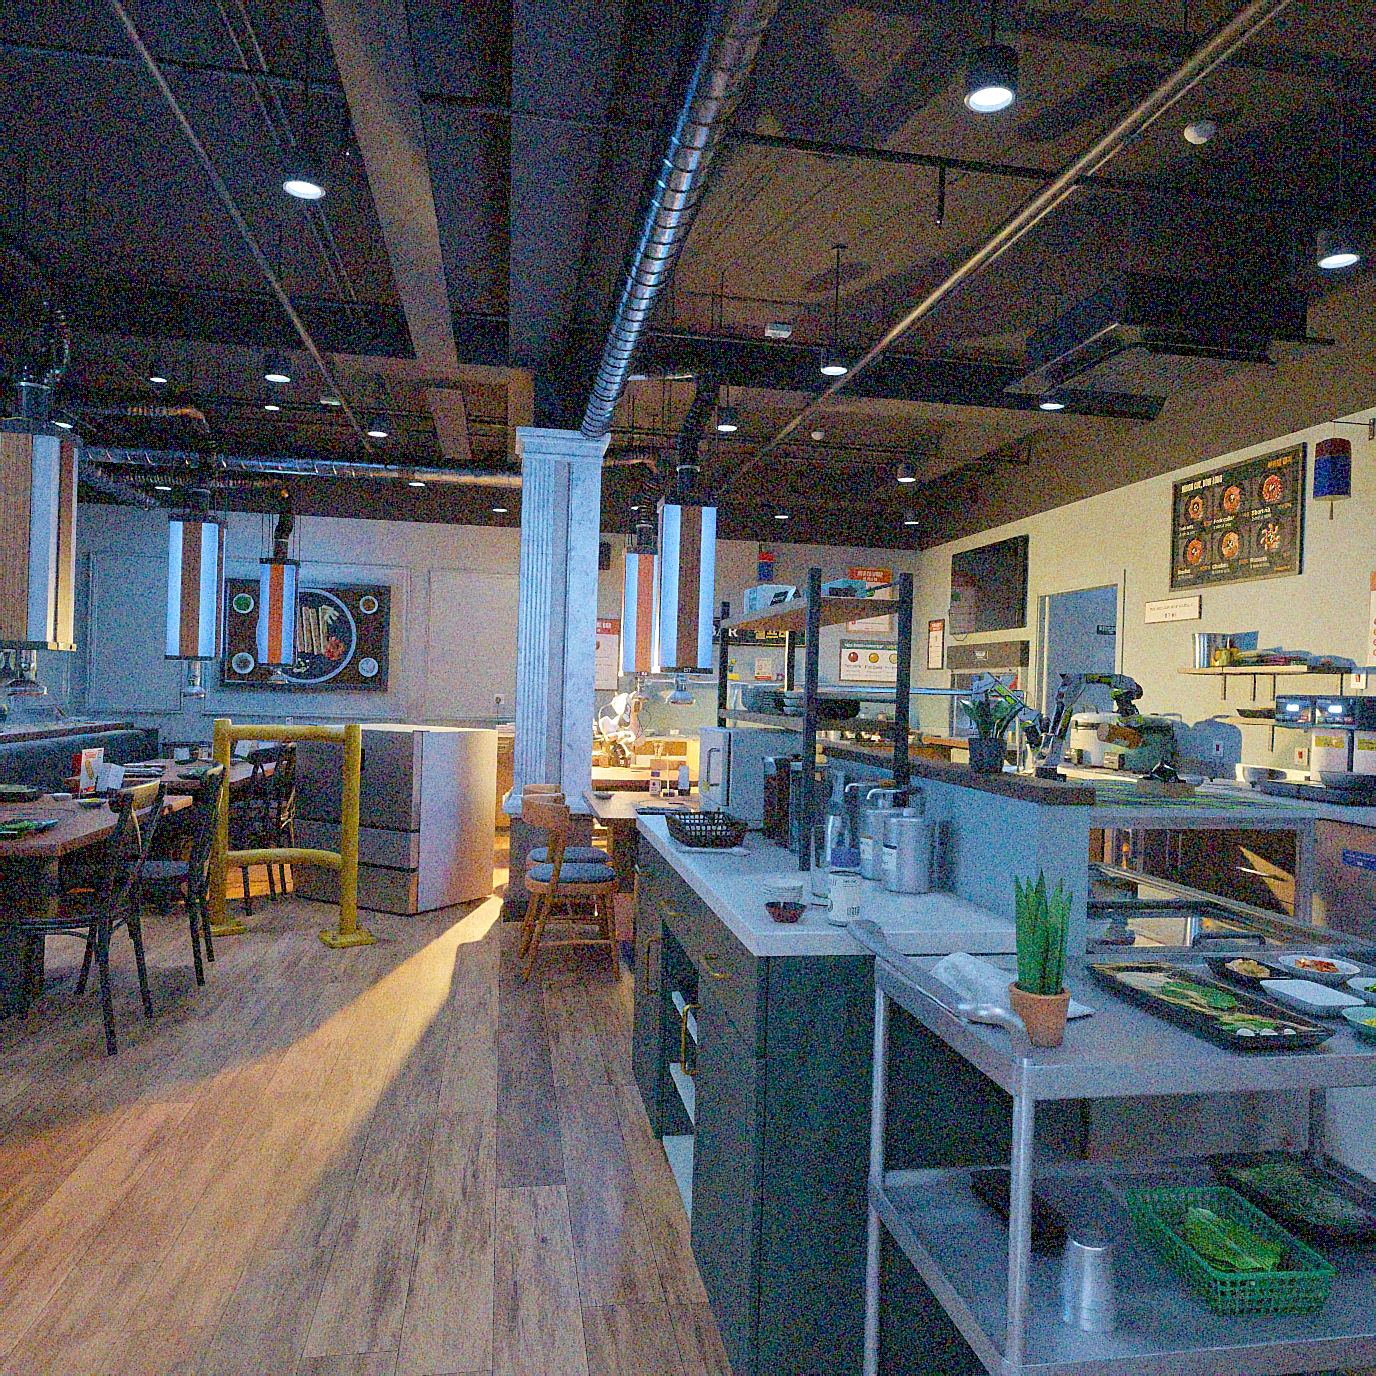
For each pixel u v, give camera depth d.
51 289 4.078
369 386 7.157
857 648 9.957
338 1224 2.493
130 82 3.556
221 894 5.275
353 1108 3.169
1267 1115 1.900
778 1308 1.742
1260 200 3.766
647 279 3.469
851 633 9.958
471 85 3.511
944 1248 1.518
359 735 5.161
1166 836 5.212
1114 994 1.611
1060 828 1.824
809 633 2.344
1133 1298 1.405
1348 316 5.005
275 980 4.478
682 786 5.496
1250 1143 1.894
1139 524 6.616
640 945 3.170
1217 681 5.847
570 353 5.860
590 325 5.397
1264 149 3.760
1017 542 8.018
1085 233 4.479
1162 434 6.410
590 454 5.808
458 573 9.304
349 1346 2.039
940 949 1.787
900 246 4.665
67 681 8.674
